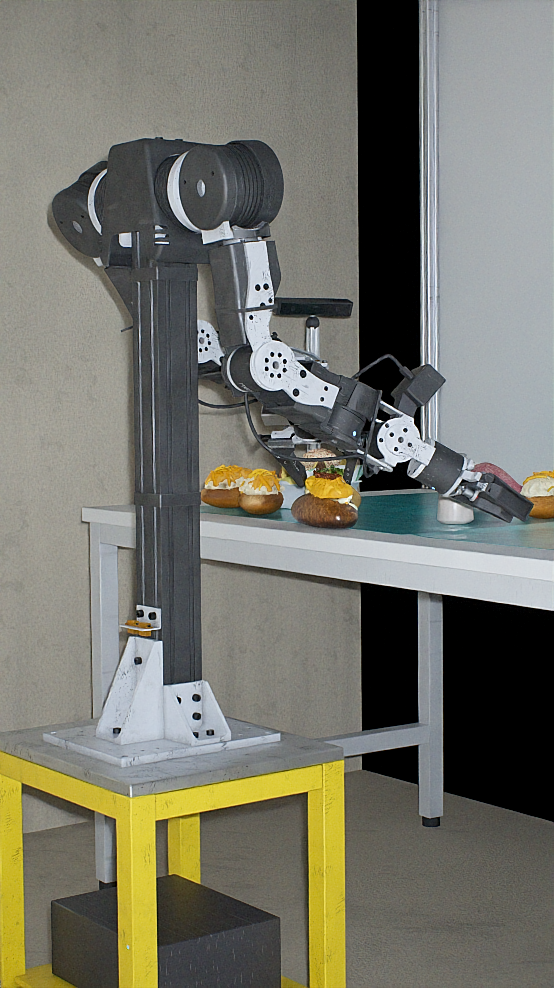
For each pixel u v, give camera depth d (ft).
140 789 6.352
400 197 12.619
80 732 7.136
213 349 7.591
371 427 6.812
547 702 11.641
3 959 7.258
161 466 6.934
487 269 11.013
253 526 8.538
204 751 6.850
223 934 6.853
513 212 10.783
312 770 6.854
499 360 10.956
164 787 6.417
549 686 11.619
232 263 6.491
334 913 6.951
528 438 10.762
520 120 10.692
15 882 7.275
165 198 6.696
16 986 7.302
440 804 11.562
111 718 7.056
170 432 6.979
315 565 8.139
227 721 7.339
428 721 11.480
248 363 6.538
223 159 6.396
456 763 12.415
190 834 7.816
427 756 11.505
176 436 6.972
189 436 7.039
